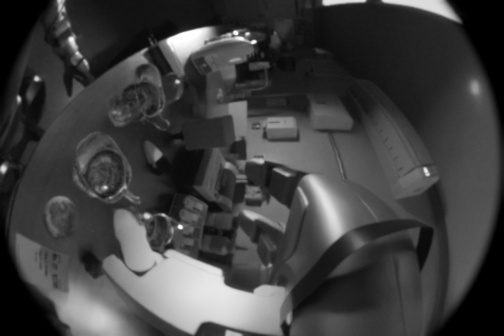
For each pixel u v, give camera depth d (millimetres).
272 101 1306
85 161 92
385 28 572
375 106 768
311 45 2713
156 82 199
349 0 758
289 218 62
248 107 1314
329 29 1826
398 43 523
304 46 2781
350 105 1107
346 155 824
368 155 785
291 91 1381
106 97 177
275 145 979
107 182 162
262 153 958
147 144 292
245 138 1070
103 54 529
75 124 120
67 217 93
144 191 293
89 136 94
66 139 105
